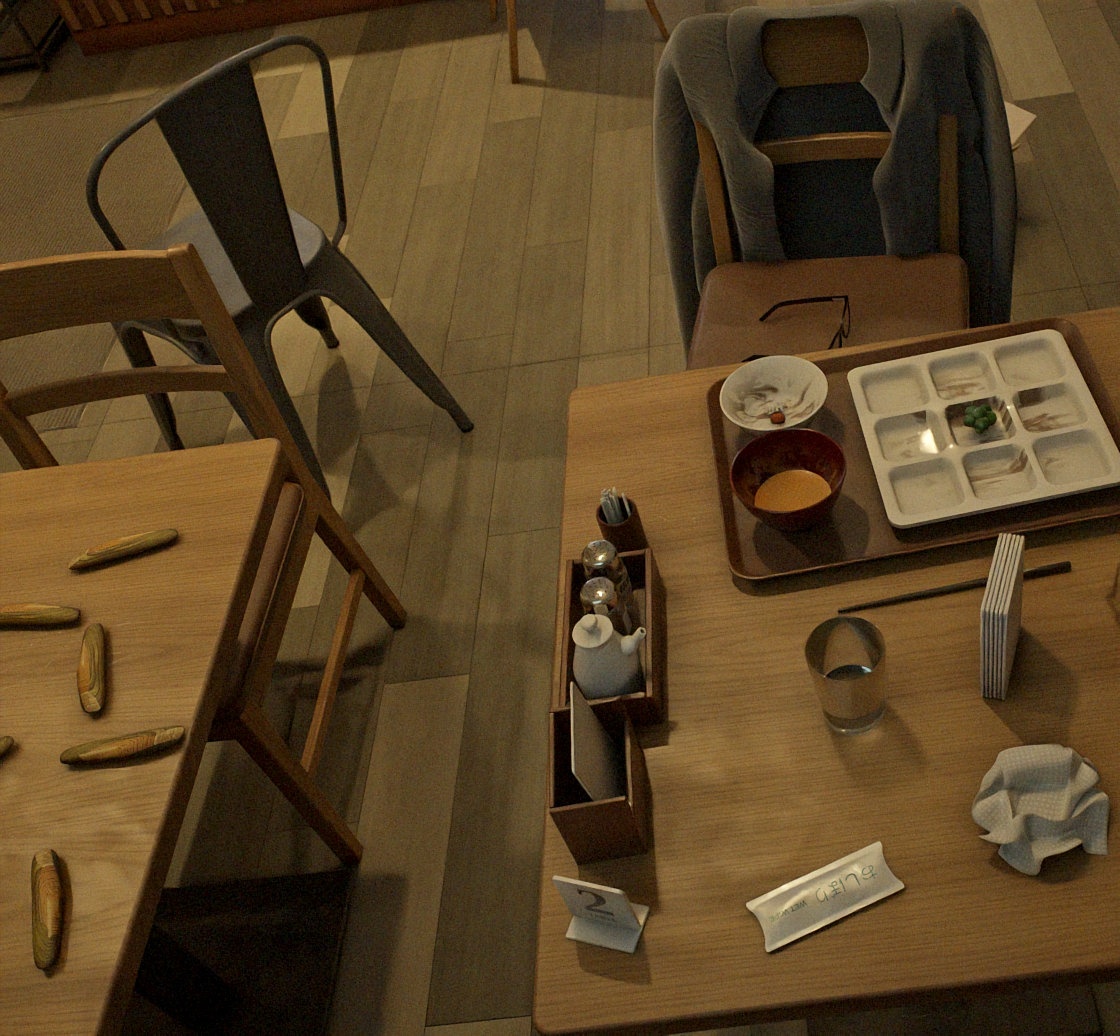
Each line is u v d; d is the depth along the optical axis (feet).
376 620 7.199
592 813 3.154
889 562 3.903
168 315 5.457
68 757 3.777
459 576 7.339
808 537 3.987
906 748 3.457
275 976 5.760
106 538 4.456
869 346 4.592
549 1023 3.080
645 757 3.551
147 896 3.502
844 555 3.917
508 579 7.272
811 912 3.158
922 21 5.631
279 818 6.396
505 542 7.472
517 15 12.108
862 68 5.959
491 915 5.882
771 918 3.160
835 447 3.944
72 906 3.479
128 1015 5.730
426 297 9.230
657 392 4.580
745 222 6.366
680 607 3.896
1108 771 3.329
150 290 5.356
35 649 4.144
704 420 4.447
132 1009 5.746
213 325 5.406
